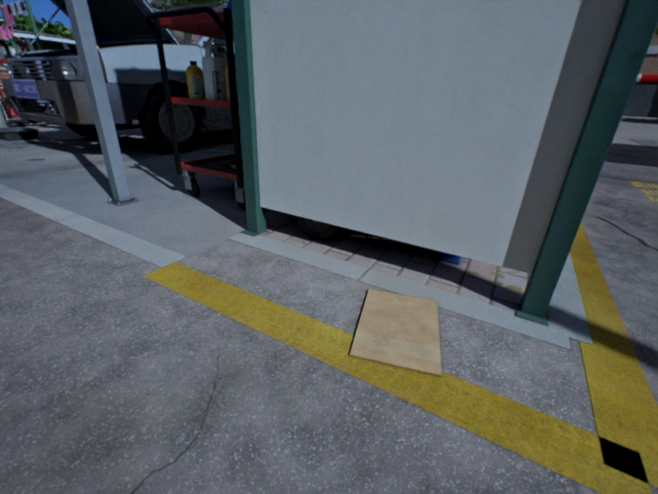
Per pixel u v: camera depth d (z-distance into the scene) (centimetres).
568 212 80.6
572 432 61.0
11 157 263.5
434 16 83.0
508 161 85.6
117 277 104.5
